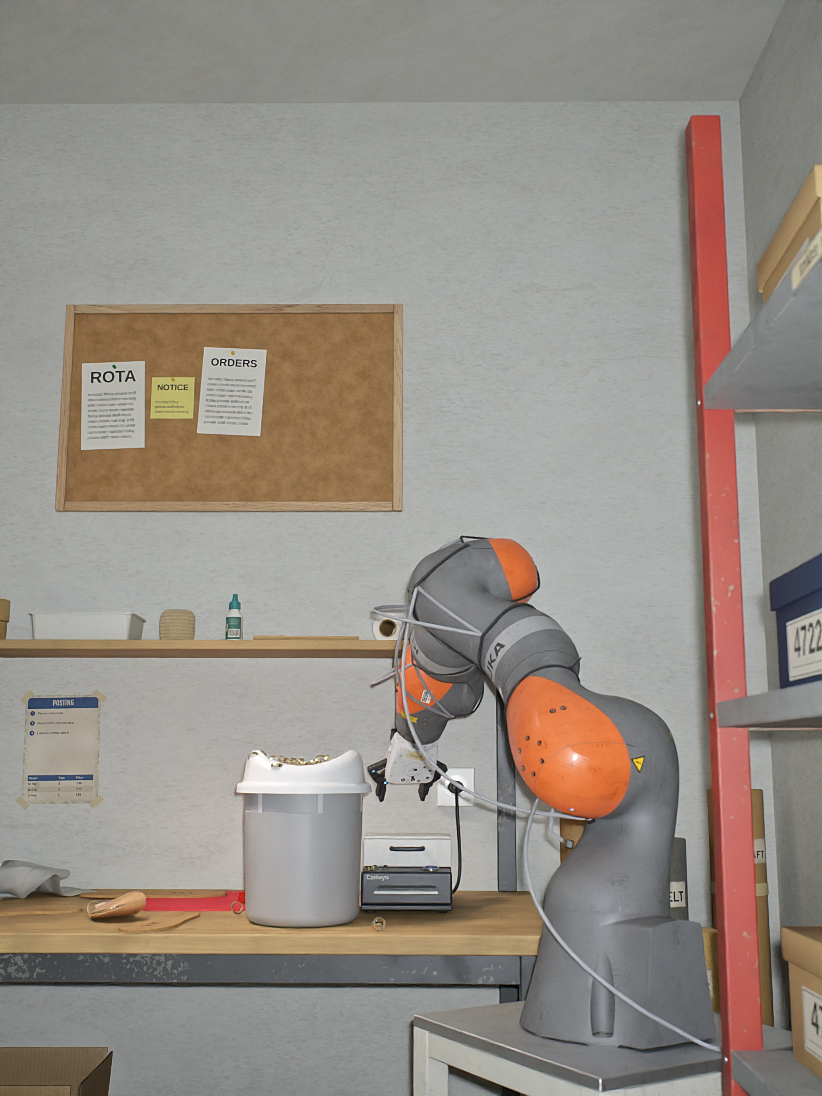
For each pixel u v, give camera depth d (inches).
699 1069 56.27
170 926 77.92
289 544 108.20
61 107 116.10
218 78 111.73
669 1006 59.18
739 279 112.04
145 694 106.00
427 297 112.16
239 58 108.54
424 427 109.95
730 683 51.71
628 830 64.25
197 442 109.39
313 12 101.84
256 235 113.49
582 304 111.82
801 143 95.94
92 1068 91.25
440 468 109.24
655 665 105.82
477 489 108.85
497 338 111.35
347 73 110.86
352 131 115.23
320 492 108.40
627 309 111.67
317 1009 101.13
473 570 75.45
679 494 108.51
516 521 108.28
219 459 109.07
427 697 88.75
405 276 112.55
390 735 98.13
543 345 111.17
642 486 108.69
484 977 76.57
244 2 100.52
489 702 105.46
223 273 112.86
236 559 108.02
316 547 108.12
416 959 76.83
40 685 106.27
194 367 110.65
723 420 53.77
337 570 107.72
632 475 108.88
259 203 114.05
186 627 100.17
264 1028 100.93
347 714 105.45
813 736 92.88
